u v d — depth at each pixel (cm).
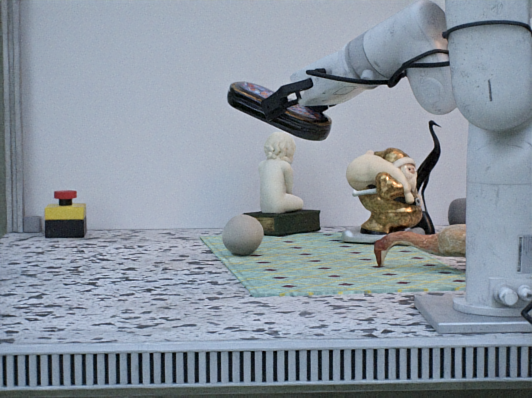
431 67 207.9
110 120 282.7
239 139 284.2
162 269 233.8
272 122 227.9
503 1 175.1
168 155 283.8
